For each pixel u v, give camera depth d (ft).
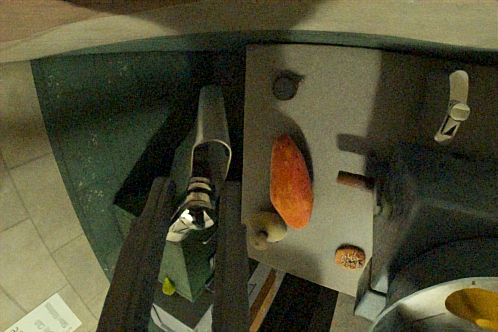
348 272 1.613
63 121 2.404
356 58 1.089
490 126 0.856
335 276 1.690
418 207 0.637
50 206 2.423
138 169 3.659
